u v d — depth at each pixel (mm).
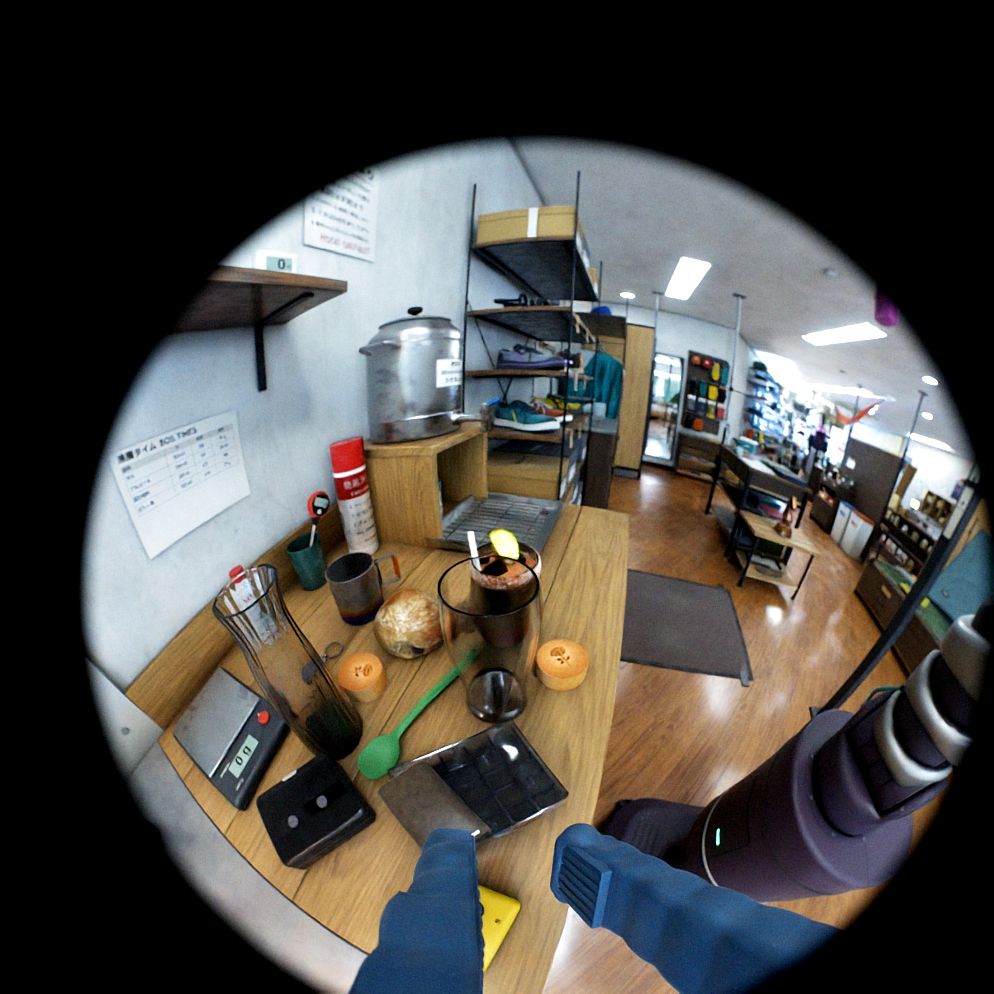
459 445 695
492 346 1059
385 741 288
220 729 221
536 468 1094
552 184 664
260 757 219
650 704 1310
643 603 1851
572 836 109
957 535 406
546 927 154
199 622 281
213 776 176
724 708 1267
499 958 127
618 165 476
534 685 373
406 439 512
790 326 1754
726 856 315
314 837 167
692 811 757
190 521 248
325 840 169
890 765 143
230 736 219
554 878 102
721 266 1205
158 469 175
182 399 174
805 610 1865
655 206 734
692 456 4003
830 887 143
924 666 141
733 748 1093
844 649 1520
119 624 148
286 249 183
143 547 178
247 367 252
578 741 316
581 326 946
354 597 399
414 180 267
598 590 522
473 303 795
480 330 920
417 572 539
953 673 98
